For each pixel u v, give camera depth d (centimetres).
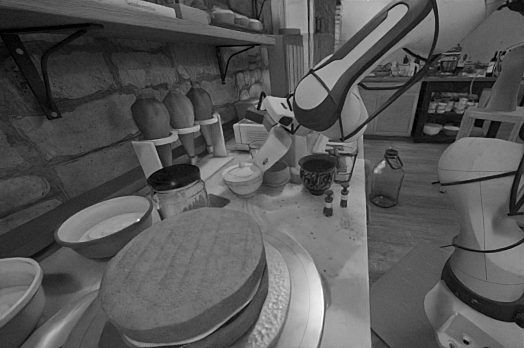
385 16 32.5
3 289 32.9
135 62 66.7
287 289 25.9
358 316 32.4
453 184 37.1
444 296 44.5
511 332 37.3
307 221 51.5
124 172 66.1
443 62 309.9
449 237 169.2
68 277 39.6
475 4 32.1
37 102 47.3
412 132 372.2
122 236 39.7
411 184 239.9
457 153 36.4
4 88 42.4
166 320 16.4
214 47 102.8
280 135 50.5
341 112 36.6
